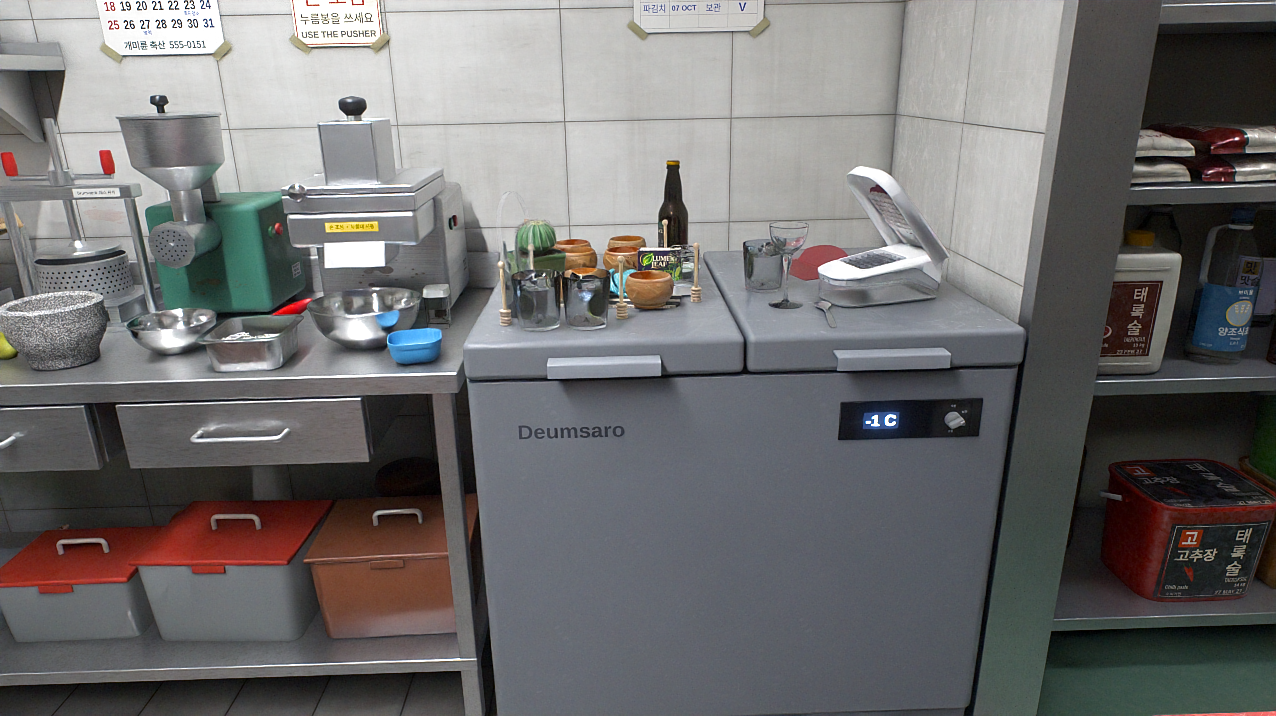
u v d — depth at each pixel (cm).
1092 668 194.4
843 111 197.3
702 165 200.7
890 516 144.0
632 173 200.9
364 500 194.1
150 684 195.8
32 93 191.3
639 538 144.2
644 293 144.8
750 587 148.1
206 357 159.3
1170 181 156.8
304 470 225.1
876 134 199.2
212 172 167.2
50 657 175.4
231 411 149.2
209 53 189.8
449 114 195.4
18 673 170.8
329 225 156.4
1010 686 160.1
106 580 174.2
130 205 180.0
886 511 143.6
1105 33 121.1
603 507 142.1
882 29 191.5
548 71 192.8
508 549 144.4
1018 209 139.3
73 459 151.5
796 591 148.6
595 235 205.7
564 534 143.6
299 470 225.1
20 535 223.7
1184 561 187.4
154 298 187.6
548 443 137.8
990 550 147.1
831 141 199.5
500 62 191.9
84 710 188.1
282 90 192.8
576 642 151.1
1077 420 141.7
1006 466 145.7
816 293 156.7
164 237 162.4
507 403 135.3
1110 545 203.3
